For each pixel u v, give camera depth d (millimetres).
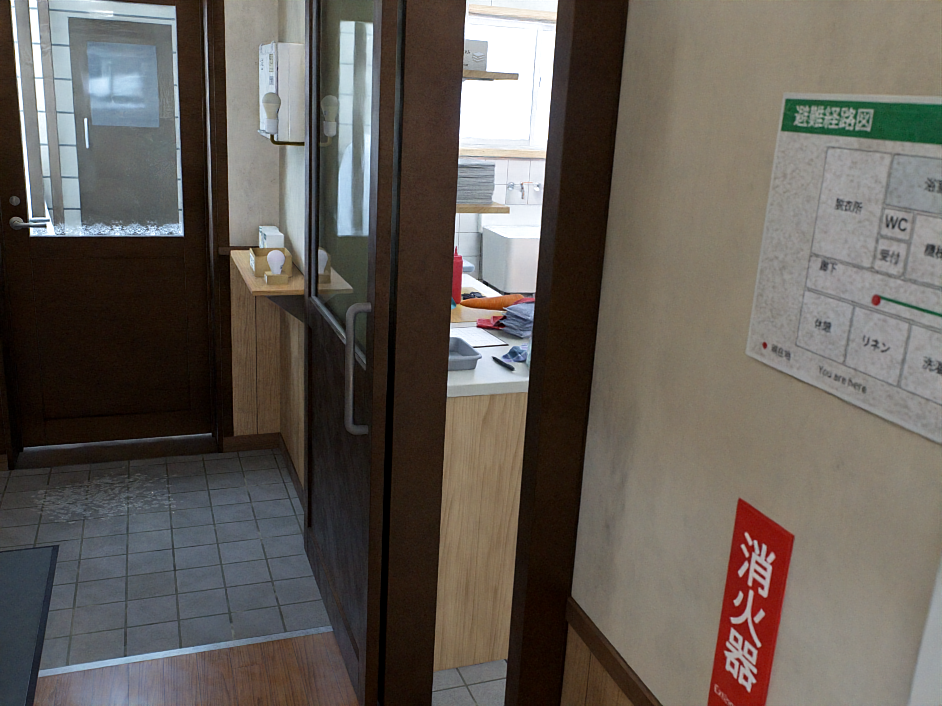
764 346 813
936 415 638
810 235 750
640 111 1004
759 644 841
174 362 3952
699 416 923
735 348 861
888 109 666
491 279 5363
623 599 1092
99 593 2797
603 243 1091
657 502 1008
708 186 890
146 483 3567
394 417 2078
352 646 2397
